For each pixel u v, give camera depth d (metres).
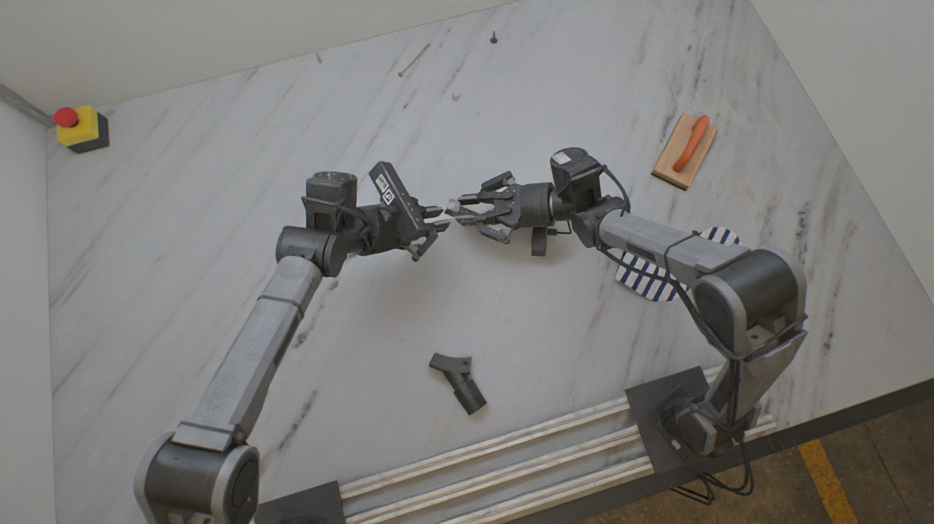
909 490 1.428
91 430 0.818
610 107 0.994
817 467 1.453
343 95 1.015
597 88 1.009
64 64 0.898
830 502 1.423
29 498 0.741
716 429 0.634
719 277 0.456
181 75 1.004
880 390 0.814
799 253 0.891
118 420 0.822
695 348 0.841
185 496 0.398
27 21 0.802
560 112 0.993
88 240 0.926
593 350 0.844
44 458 0.787
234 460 0.410
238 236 0.922
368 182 0.952
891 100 0.828
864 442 1.472
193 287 0.893
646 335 0.850
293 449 0.803
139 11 0.846
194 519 0.450
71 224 0.937
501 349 0.847
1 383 0.750
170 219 0.936
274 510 0.751
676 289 0.544
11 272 0.826
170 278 0.899
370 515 0.752
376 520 0.750
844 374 0.823
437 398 0.824
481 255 0.901
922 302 0.858
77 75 0.929
